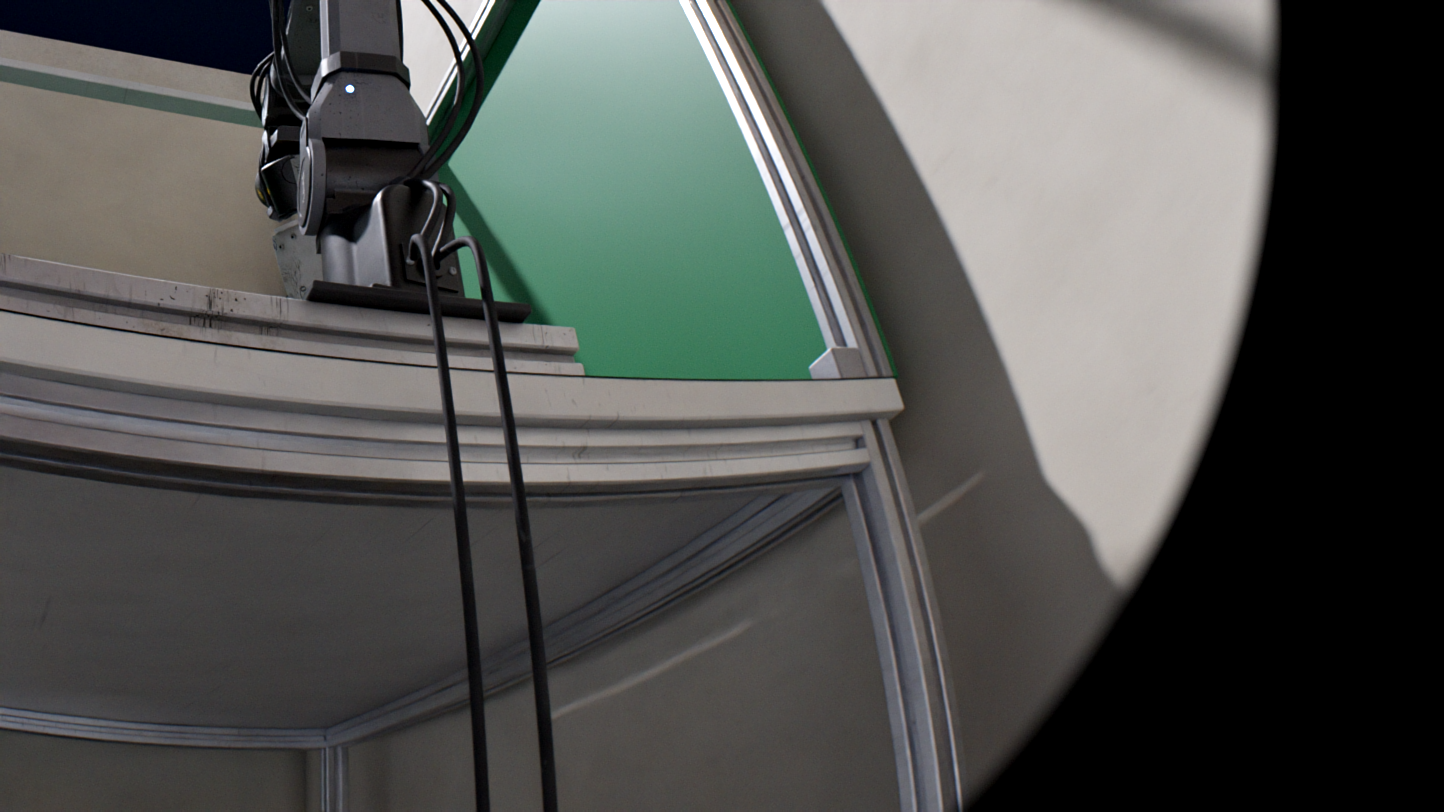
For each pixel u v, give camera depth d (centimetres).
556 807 25.1
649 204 87.5
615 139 96.3
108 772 137.7
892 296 57.5
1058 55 44.8
